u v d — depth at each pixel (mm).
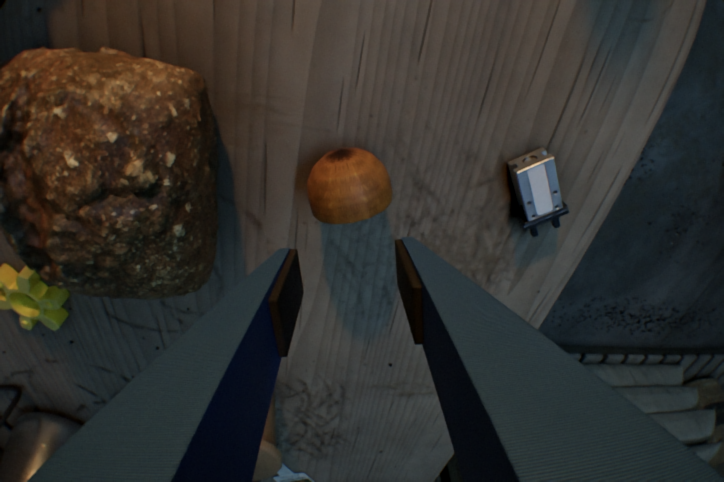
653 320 1726
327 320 353
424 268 82
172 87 184
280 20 205
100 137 168
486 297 66
